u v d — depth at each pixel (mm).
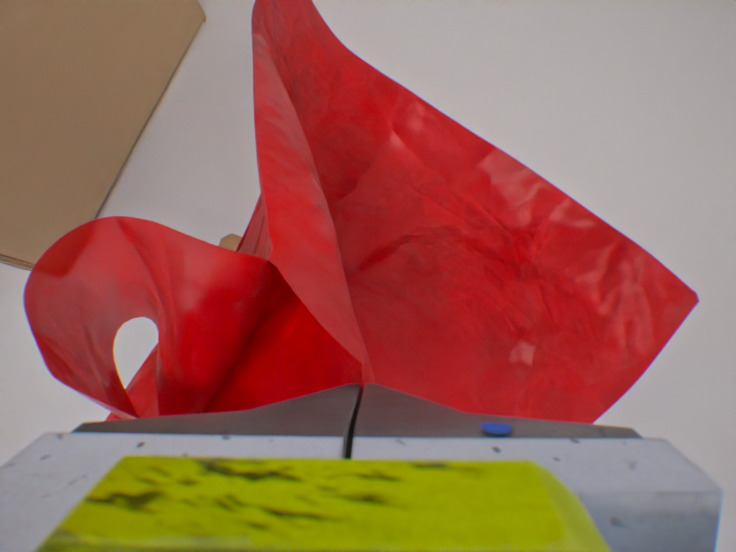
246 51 401
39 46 274
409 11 398
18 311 374
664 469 56
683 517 52
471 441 63
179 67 402
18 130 283
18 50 263
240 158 385
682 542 53
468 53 388
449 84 385
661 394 335
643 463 57
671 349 340
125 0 317
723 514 319
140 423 74
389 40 394
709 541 53
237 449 61
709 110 368
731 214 353
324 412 84
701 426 330
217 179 383
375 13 399
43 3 266
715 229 352
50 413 359
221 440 64
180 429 72
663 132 367
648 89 374
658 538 53
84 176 348
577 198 362
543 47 385
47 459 59
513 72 383
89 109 327
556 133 372
